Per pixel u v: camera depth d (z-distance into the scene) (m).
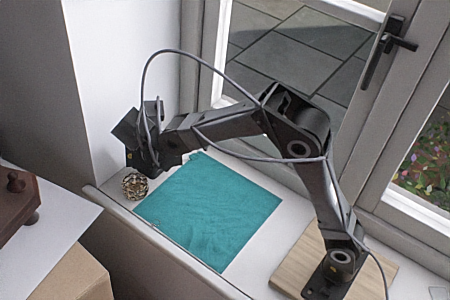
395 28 0.700
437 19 0.656
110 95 0.912
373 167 0.903
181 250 0.943
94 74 0.840
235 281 0.902
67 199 0.949
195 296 1.060
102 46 0.820
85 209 0.935
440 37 0.669
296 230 1.002
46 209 0.927
